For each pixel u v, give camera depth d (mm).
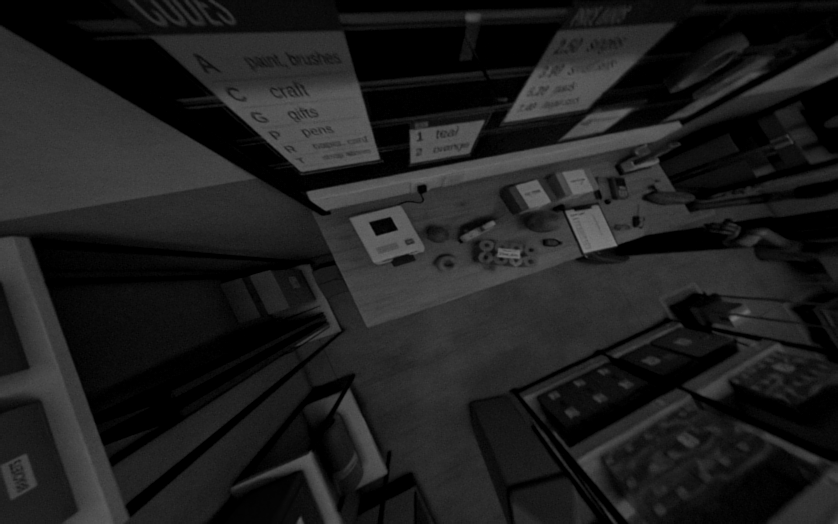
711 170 1107
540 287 1730
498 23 253
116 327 664
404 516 1120
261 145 333
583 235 820
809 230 832
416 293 681
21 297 356
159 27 177
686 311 1804
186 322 853
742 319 1624
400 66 271
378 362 1433
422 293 684
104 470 345
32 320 354
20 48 185
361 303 648
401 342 1479
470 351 1548
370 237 555
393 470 1341
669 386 1220
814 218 829
